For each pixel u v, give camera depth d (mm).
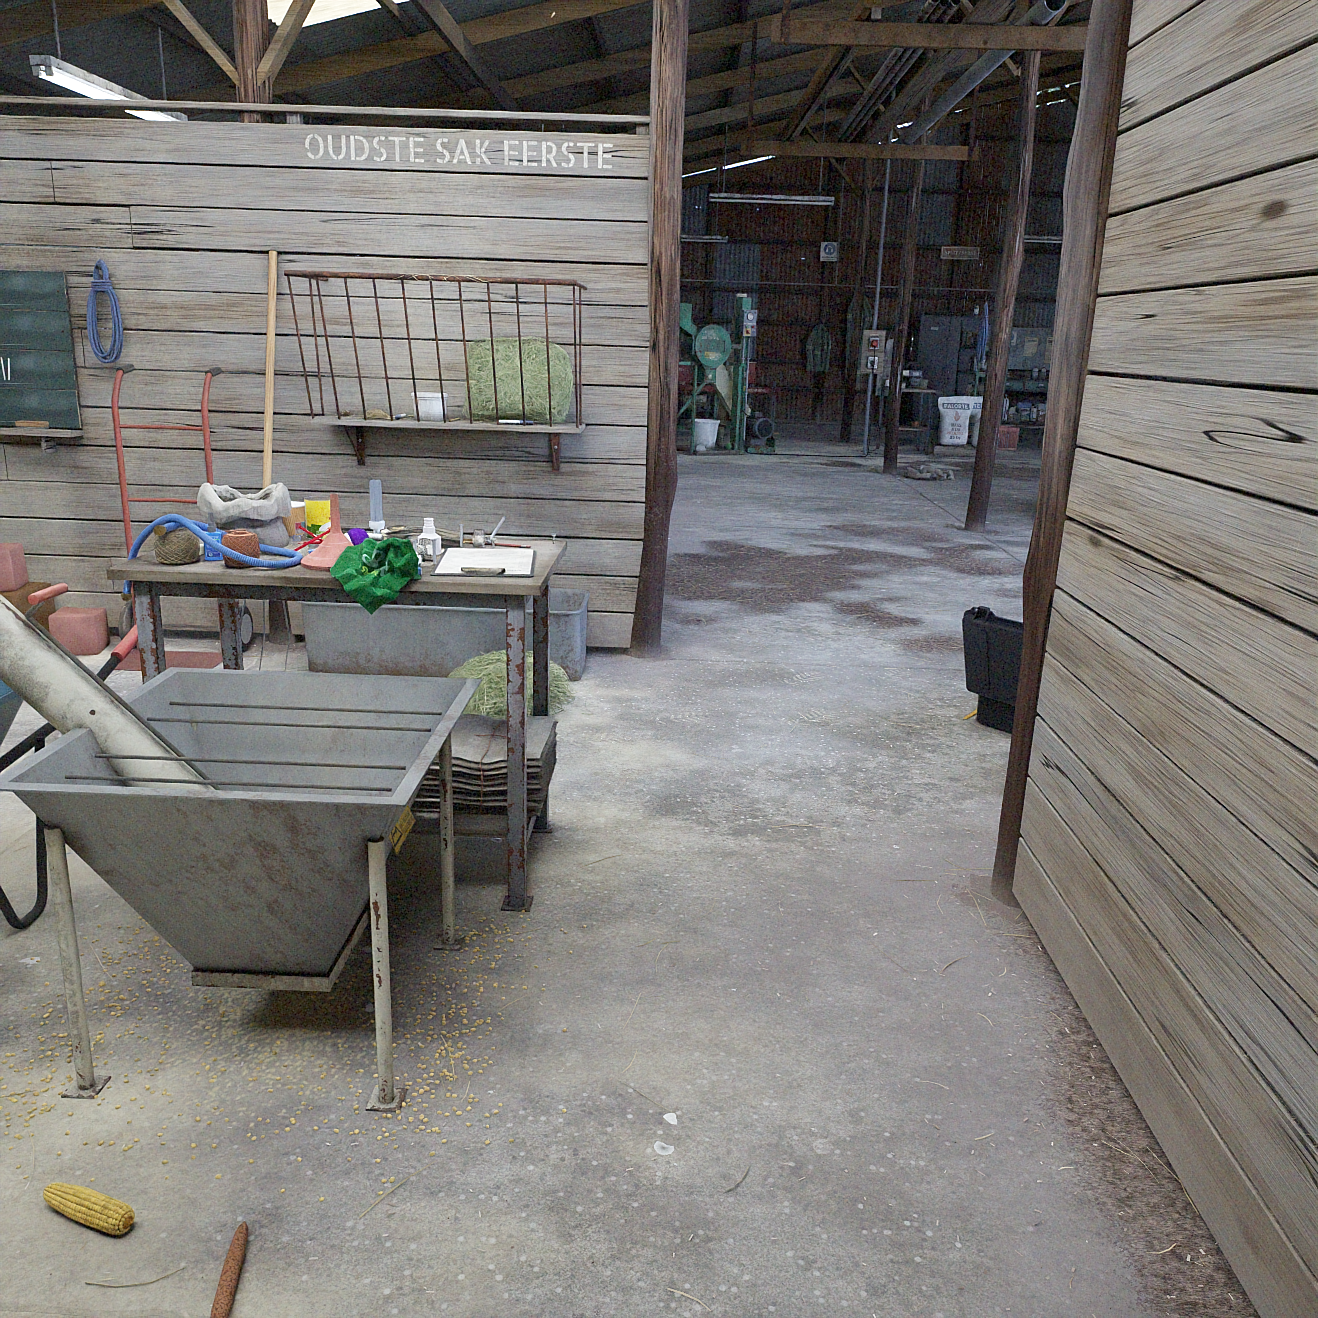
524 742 2566
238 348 4484
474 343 4458
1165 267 1993
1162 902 1908
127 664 4442
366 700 2385
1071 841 2353
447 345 4462
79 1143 1869
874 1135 1952
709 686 4436
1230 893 1678
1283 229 1599
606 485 4601
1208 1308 1619
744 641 5114
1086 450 2360
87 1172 1806
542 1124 1951
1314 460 1498
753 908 2717
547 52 9286
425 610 4306
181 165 4302
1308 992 1465
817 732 3956
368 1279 1622
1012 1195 1825
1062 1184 1852
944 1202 1805
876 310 13263
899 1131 1964
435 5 6639
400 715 2380
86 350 4499
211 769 2369
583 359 4465
